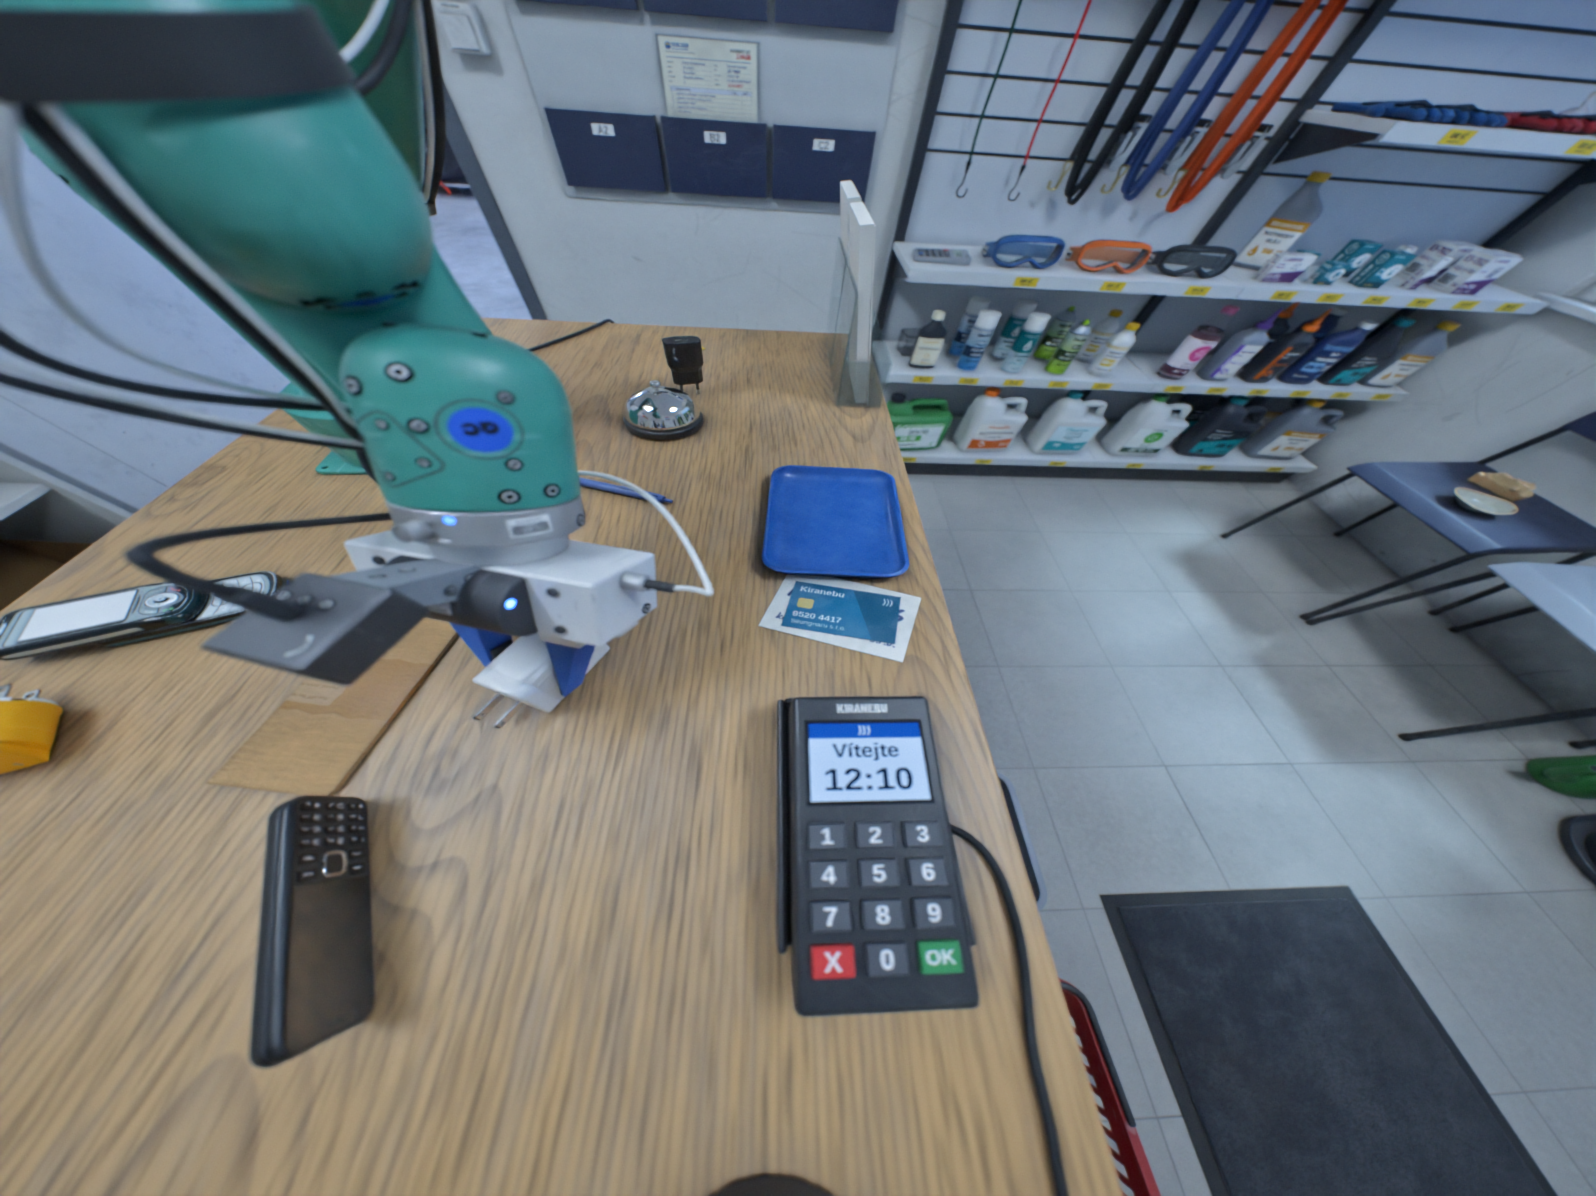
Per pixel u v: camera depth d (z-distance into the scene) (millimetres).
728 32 1005
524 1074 195
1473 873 1027
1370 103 1048
